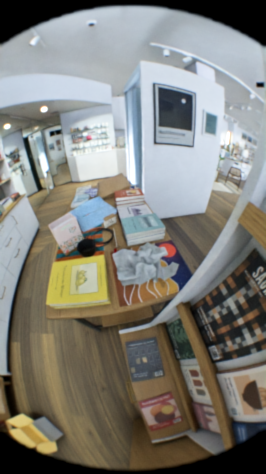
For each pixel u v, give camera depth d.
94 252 0.629
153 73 0.656
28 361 0.619
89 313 0.442
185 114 1.065
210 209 2.413
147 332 0.603
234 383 0.118
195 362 0.352
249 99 1.117
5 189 1.438
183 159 1.535
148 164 1.517
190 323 0.304
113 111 3.460
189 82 0.727
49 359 0.700
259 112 1.435
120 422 0.294
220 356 0.203
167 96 0.887
